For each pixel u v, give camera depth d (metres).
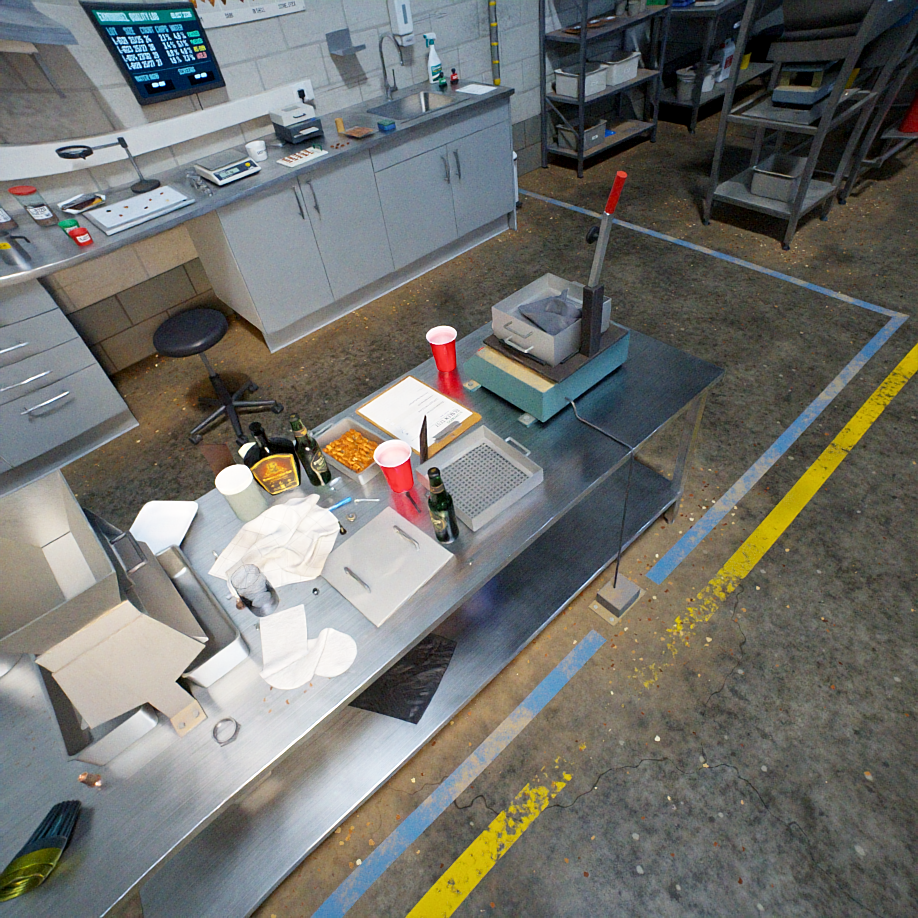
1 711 1.211
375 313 3.576
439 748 1.799
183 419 3.030
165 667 1.074
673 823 1.601
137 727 1.113
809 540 2.188
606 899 1.499
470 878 1.555
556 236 4.051
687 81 5.081
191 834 1.026
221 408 2.891
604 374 1.741
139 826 1.033
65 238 2.525
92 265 3.043
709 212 3.901
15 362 2.470
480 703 1.883
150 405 3.142
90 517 1.188
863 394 2.702
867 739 1.704
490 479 1.510
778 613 2.000
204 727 1.141
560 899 1.507
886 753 1.679
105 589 0.916
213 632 1.284
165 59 2.792
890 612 1.962
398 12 3.393
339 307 3.541
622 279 3.584
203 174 2.862
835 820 1.580
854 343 2.965
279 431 2.895
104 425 2.912
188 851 1.489
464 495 1.495
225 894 1.422
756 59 6.126
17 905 1.002
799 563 2.126
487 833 1.626
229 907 1.405
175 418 3.043
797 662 1.877
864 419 2.590
